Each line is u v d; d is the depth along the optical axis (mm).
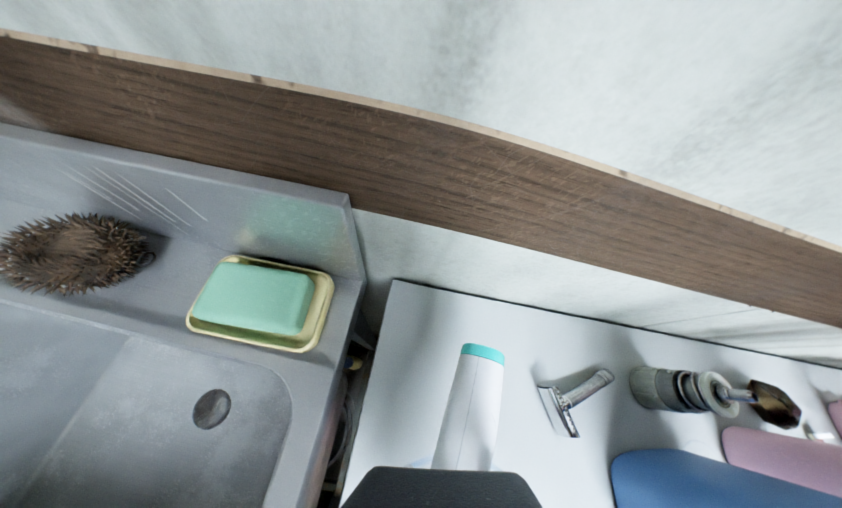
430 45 58
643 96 58
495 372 115
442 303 220
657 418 197
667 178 79
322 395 166
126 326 163
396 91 71
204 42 64
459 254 166
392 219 140
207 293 154
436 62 61
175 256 195
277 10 55
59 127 105
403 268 208
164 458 329
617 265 137
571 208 101
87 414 335
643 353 228
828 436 202
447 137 81
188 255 198
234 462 344
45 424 296
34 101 91
